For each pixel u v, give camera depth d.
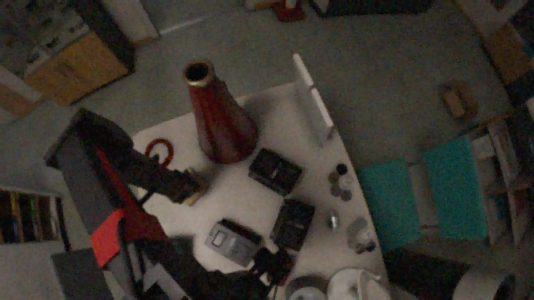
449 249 1.224
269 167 0.582
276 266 0.299
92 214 0.153
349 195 0.627
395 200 0.882
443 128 1.469
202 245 0.595
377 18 1.758
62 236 1.217
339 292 0.540
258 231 0.605
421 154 1.414
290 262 0.546
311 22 1.709
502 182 1.093
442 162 0.683
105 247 0.138
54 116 1.522
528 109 0.642
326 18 1.727
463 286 0.470
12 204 0.787
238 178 0.642
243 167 0.650
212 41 1.653
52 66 1.006
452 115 1.486
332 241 0.595
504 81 1.596
